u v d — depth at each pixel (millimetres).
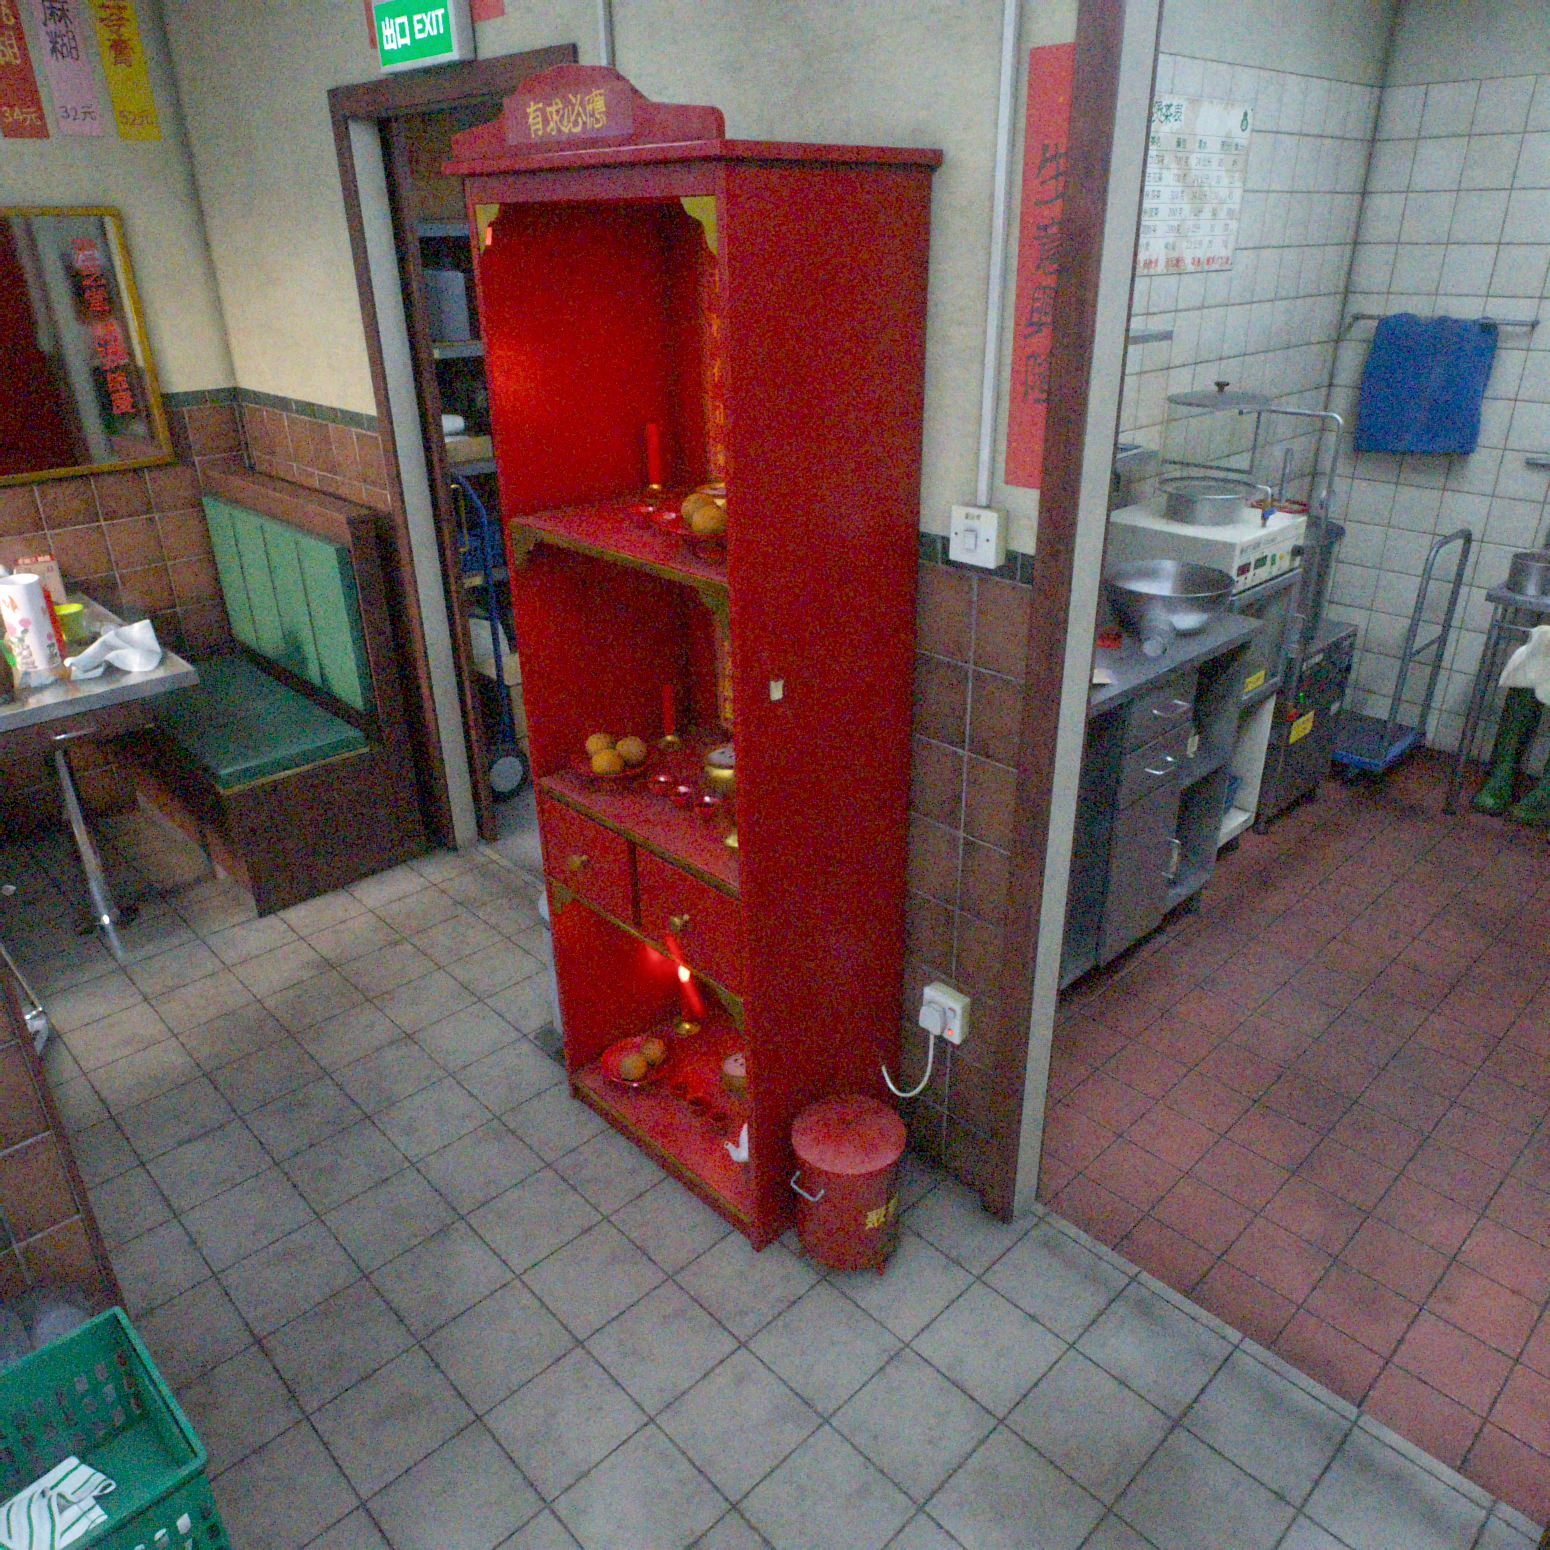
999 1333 2039
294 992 2975
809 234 1555
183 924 3274
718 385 2095
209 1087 2650
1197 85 3028
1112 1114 2534
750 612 1687
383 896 3398
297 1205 2326
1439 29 3580
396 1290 2137
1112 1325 2051
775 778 1833
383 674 3340
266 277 3371
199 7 3161
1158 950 3099
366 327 3006
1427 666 4170
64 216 3312
